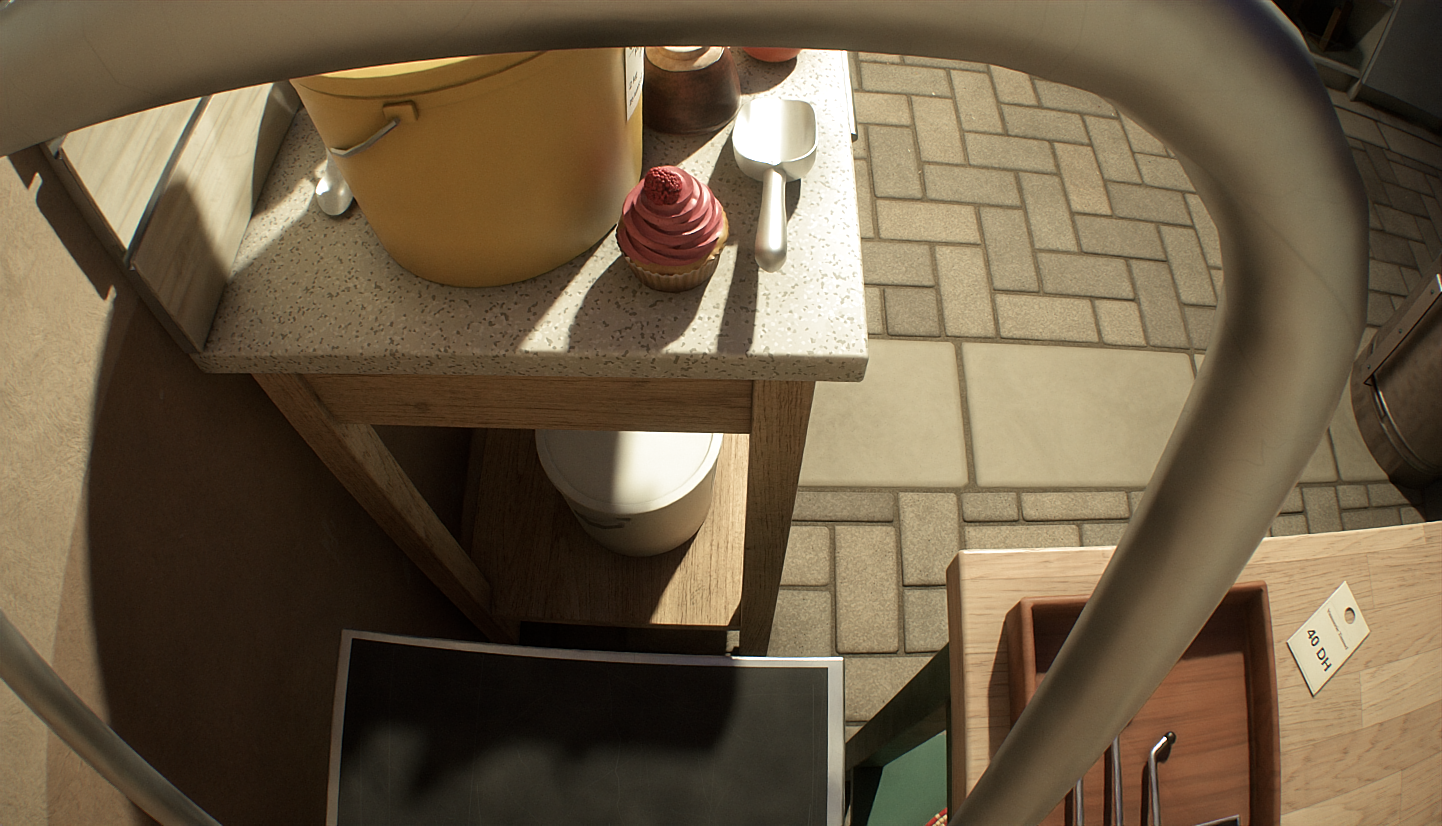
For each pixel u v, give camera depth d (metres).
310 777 0.680
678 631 1.320
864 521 1.405
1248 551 0.131
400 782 0.542
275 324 0.524
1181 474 0.132
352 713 0.564
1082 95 1.880
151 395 0.475
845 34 0.078
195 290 0.497
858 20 0.075
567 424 0.652
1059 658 0.189
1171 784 0.412
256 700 0.600
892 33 0.077
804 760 0.557
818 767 0.554
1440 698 0.418
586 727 0.567
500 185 0.450
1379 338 1.422
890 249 1.648
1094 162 1.774
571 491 1.003
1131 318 1.584
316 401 0.620
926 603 1.338
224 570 0.570
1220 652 0.447
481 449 1.306
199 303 0.504
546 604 1.134
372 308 0.529
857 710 1.264
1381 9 1.673
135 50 0.072
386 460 0.770
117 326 0.430
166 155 0.440
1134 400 1.503
